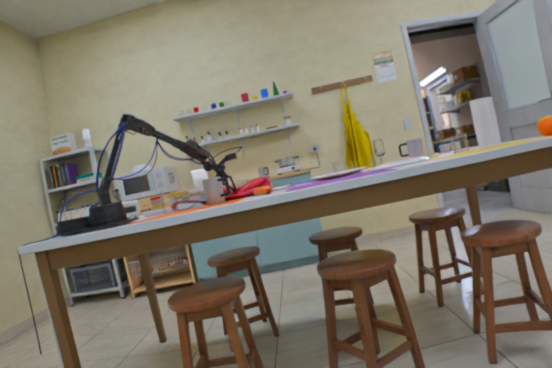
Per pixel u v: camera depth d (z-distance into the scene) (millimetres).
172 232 1218
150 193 3237
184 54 3587
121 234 1181
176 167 3606
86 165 3638
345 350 1285
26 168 3173
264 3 3551
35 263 3039
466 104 5945
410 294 2048
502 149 1134
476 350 1312
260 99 3367
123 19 3604
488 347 1211
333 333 1348
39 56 3642
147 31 3596
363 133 3502
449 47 6445
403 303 1280
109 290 3313
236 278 1411
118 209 1299
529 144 1130
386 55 3515
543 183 3048
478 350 1309
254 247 2004
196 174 3407
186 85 3590
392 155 3530
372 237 3539
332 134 3547
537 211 3215
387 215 3540
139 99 3609
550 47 2661
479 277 1399
